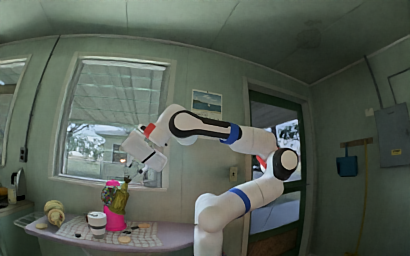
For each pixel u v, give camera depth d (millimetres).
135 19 969
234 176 1218
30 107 790
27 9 506
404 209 508
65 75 927
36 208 692
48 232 442
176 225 891
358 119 1145
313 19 825
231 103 1333
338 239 1104
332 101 1469
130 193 966
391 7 340
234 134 542
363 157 1062
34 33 773
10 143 679
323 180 1507
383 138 806
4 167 623
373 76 904
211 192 1143
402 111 614
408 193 513
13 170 661
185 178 1103
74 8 718
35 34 789
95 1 723
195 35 1184
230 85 1365
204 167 1161
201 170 1149
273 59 1417
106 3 767
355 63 1111
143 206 976
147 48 1182
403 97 632
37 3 514
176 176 1086
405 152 577
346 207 1141
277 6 806
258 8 857
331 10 683
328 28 855
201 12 942
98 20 904
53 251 660
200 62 1313
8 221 383
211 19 1006
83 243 480
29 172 723
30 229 387
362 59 1017
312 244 1404
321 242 1298
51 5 600
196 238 517
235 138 546
